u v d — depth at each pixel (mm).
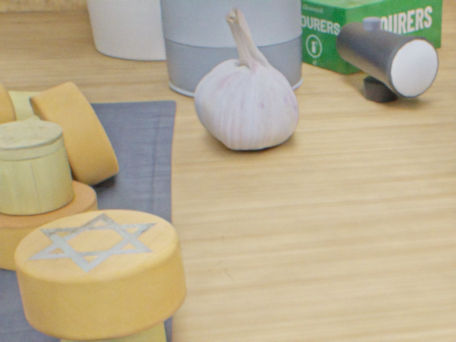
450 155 480
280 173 454
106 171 415
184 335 318
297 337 318
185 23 538
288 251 377
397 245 384
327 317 330
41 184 347
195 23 534
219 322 326
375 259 372
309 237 390
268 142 468
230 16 452
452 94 577
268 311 334
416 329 324
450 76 614
